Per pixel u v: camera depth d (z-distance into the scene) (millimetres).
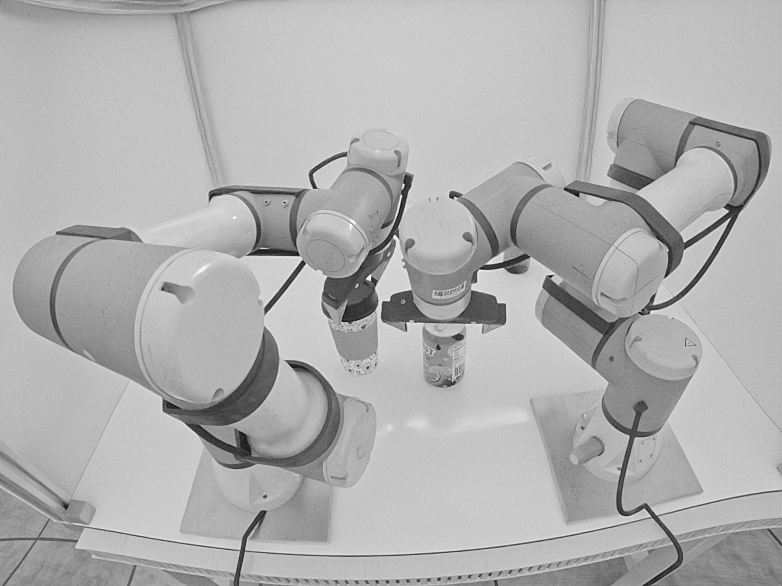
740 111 507
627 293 245
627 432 428
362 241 348
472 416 588
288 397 280
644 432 417
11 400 411
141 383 177
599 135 1023
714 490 424
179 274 161
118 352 163
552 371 643
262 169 1144
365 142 392
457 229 311
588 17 882
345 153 483
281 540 440
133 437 583
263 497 471
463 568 410
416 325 768
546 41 931
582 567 964
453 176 1166
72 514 436
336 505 488
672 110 352
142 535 444
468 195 347
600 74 948
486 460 525
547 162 342
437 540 440
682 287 730
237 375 197
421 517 467
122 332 158
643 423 408
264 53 950
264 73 982
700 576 876
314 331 776
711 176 286
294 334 773
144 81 748
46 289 184
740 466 442
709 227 325
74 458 507
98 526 449
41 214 485
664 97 699
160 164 841
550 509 454
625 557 819
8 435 400
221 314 181
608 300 256
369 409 387
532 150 1115
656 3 648
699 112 603
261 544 444
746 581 855
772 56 445
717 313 621
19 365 431
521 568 415
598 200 1087
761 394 509
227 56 947
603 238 256
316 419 321
